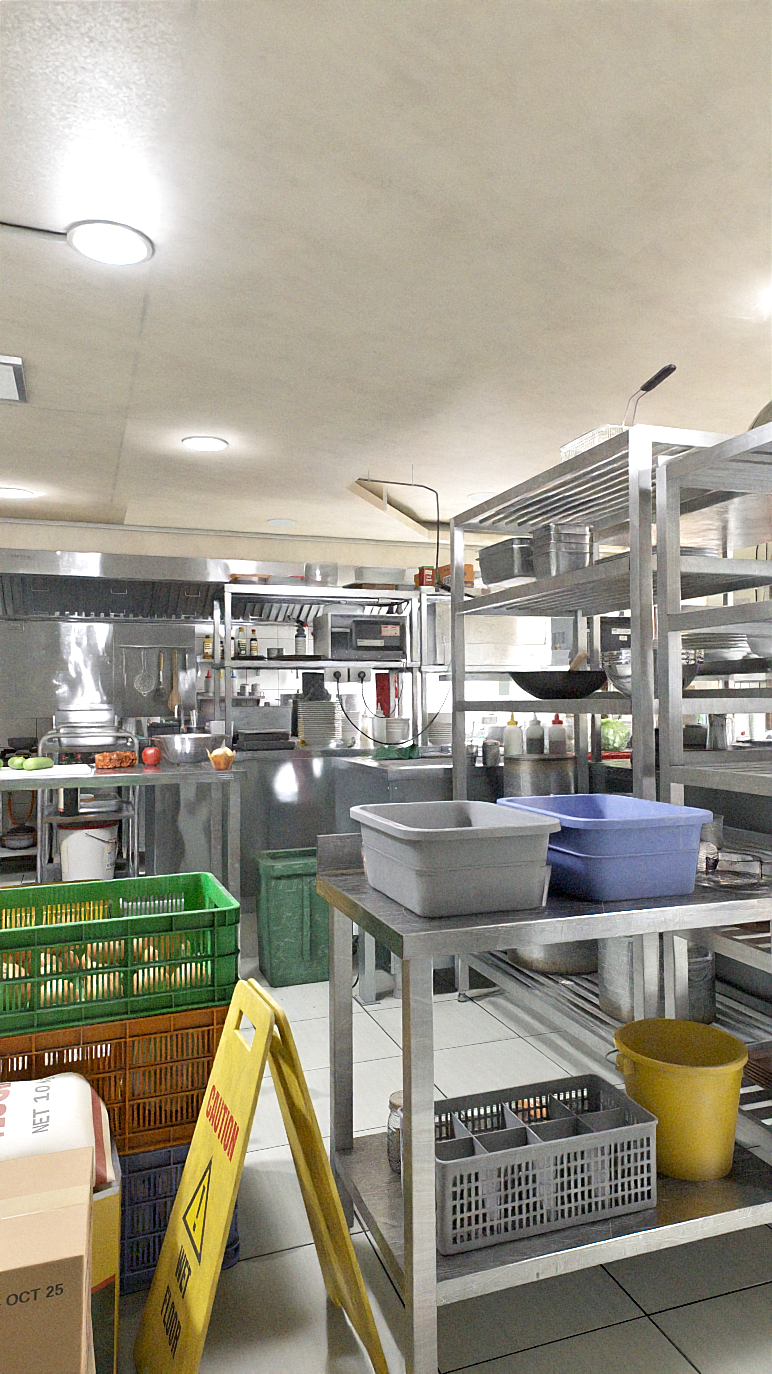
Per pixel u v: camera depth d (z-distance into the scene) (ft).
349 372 10.017
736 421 13.541
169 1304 4.665
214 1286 4.259
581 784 11.044
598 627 11.177
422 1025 4.503
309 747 15.629
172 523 18.314
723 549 11.772
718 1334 5.092
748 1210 5.158
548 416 13.150
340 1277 4.922
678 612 6.878
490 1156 4.774
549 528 8.860
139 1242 5.500
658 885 5.192
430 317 8.618
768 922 6.411
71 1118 4.528
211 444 12.674
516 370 11.316
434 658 15.933
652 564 7.122
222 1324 5.180
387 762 12.065
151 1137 5.530
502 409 12.808
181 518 17.823
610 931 4.815
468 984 10.460
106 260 7.463
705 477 7.068
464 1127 5.219
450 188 6.495
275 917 11.013
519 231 7.088
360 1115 7.661
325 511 17.255
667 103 5.644
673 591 6.866
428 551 20.790
